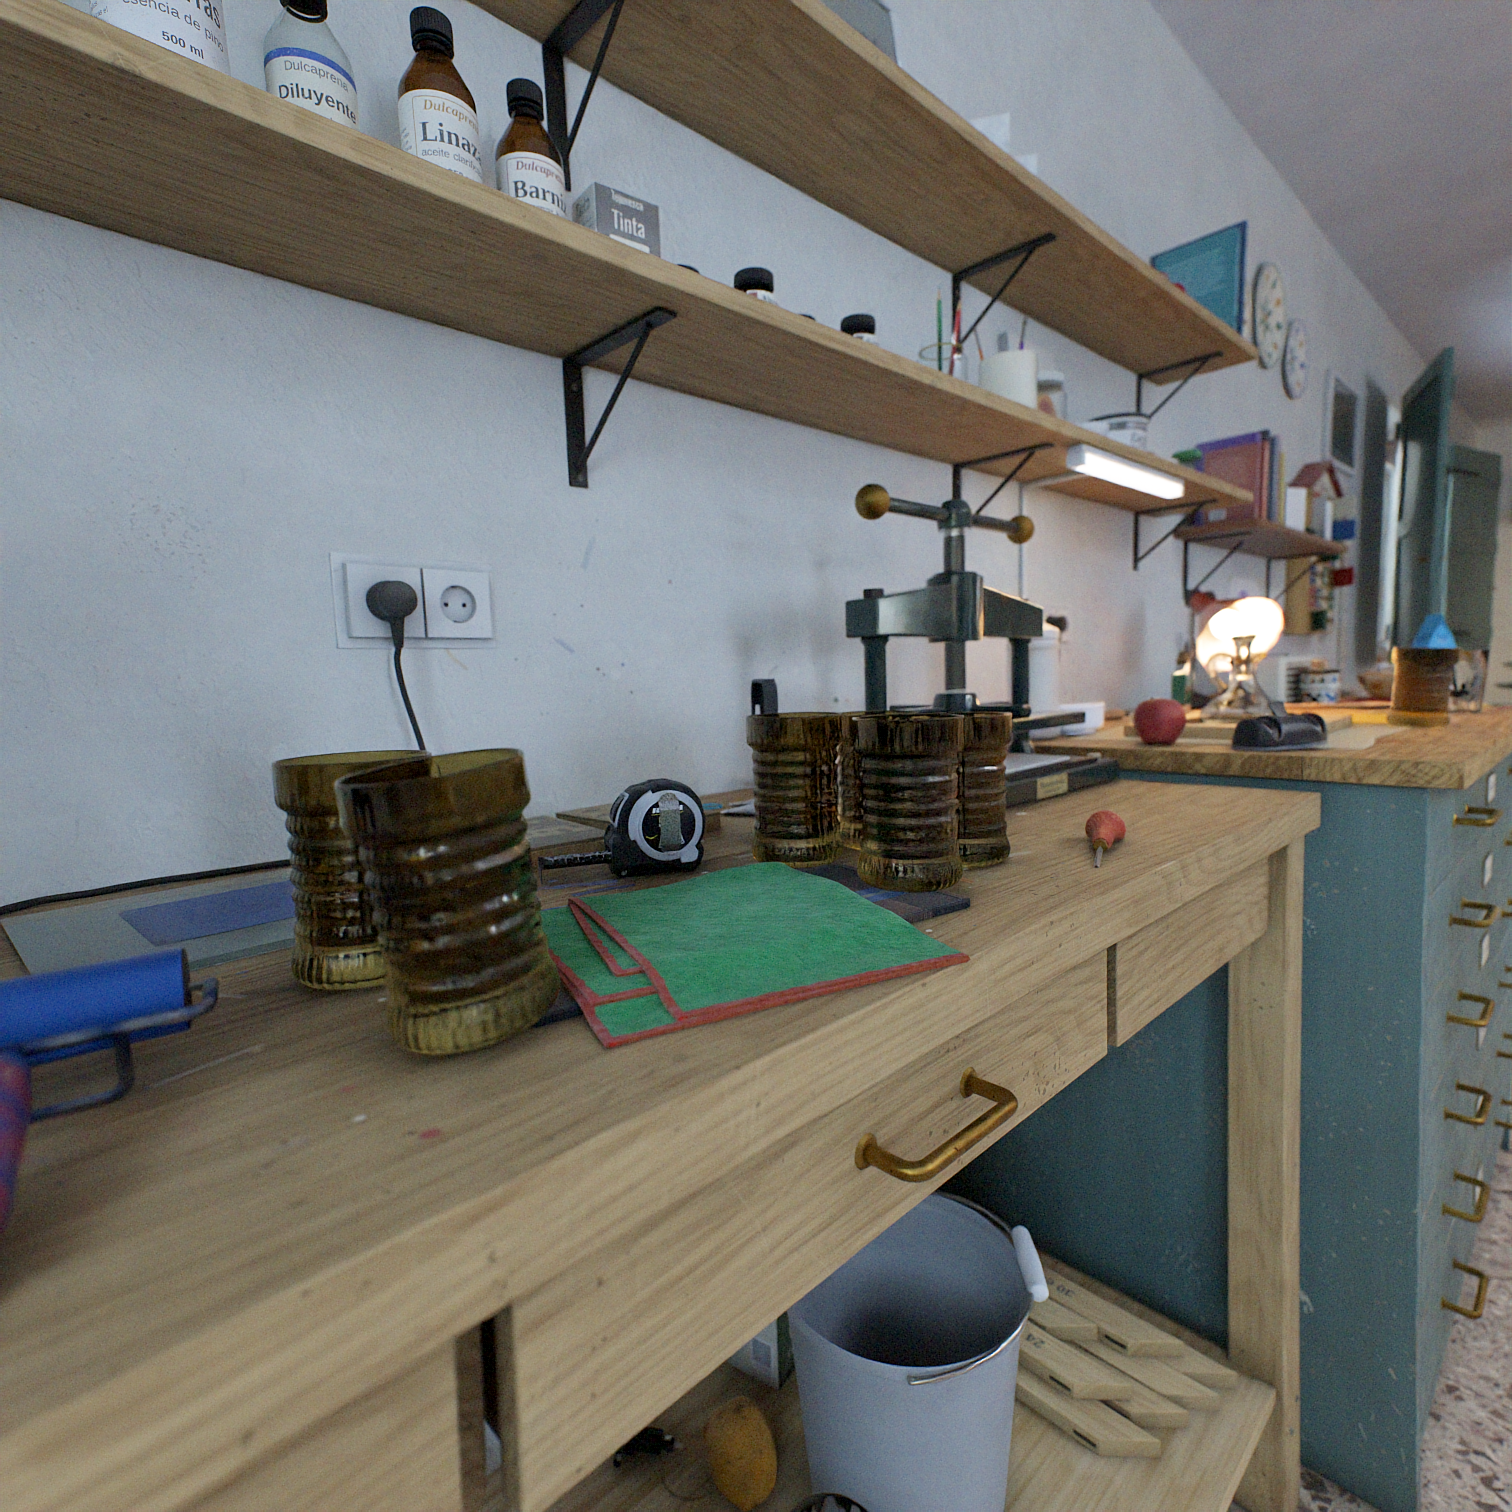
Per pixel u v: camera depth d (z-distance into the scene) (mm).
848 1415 769
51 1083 350
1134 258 1458
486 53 871
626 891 620
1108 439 1425
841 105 1020
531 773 937
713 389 1052
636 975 419
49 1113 320
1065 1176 1276
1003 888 593
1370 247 3141
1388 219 2949
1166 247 2089
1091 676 1921
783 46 924
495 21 876
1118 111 1868
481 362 878
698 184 1067
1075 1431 926
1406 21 2050
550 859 662
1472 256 3263
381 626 806
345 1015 407
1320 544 2479
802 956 444
